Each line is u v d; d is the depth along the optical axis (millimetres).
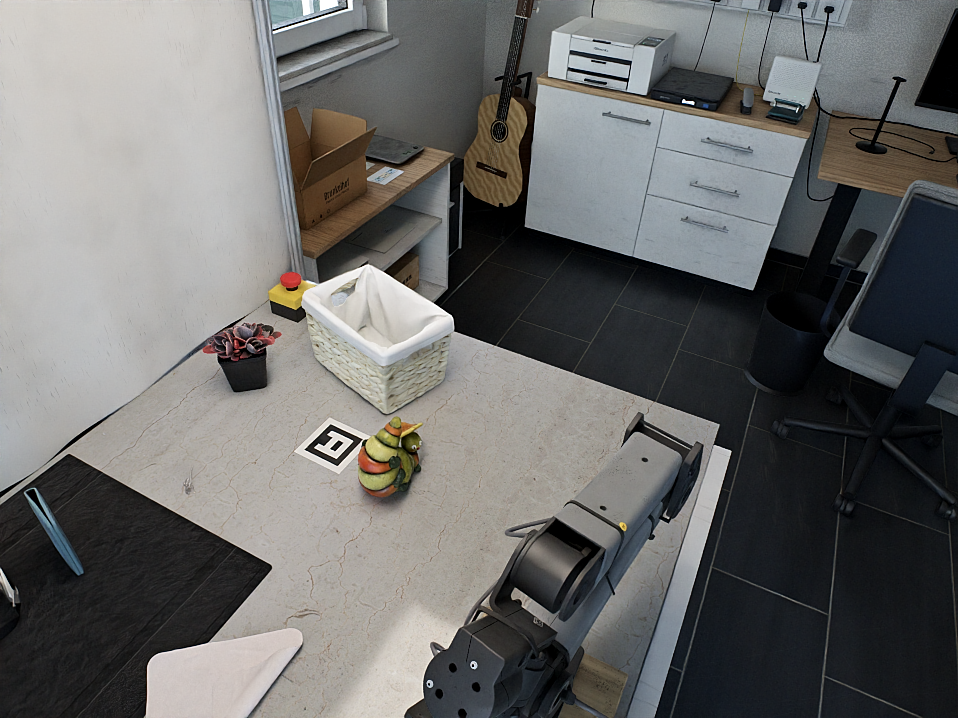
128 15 907
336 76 2225
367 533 939
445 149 3104
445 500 990
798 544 1834
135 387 1123
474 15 2942
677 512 765
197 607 834
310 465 1031
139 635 802
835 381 2397
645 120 2535
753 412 2249
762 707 1482
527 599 870
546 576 549
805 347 2170
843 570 1773
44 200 880
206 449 1047
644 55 2423
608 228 2863
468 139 3290
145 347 1120
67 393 1014
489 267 2900
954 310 1486
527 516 974
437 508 978
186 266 1157
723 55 2686
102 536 908
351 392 1165
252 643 803
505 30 3039
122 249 1017
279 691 763
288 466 1028
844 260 1759
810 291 2698
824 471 2052
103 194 957
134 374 1112
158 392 1143
